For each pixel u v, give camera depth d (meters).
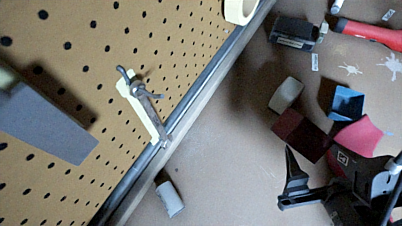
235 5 0.323
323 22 0.592
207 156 0.480
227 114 0.529
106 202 0.345
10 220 0.176
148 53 0.237
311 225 0.407
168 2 0.228
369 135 0.478
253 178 0.453
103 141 0.238
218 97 0.554
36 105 0.121
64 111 0.174
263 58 0.612
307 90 0.554
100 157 0.246
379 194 0.212
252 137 0.497
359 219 0.247
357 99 0.526
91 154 0.229
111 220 0.390
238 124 0.515
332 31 0.653
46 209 0.207
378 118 0.508
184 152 0.486
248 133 0.503
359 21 0.670
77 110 0.186
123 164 0.302
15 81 0.132
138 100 0.237
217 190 0.444
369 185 0.215
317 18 0.684
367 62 0.590
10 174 0.158
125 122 0.259
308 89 0.555
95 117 0.209
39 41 0.134
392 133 0.487
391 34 0.579
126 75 0.212
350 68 0.581
